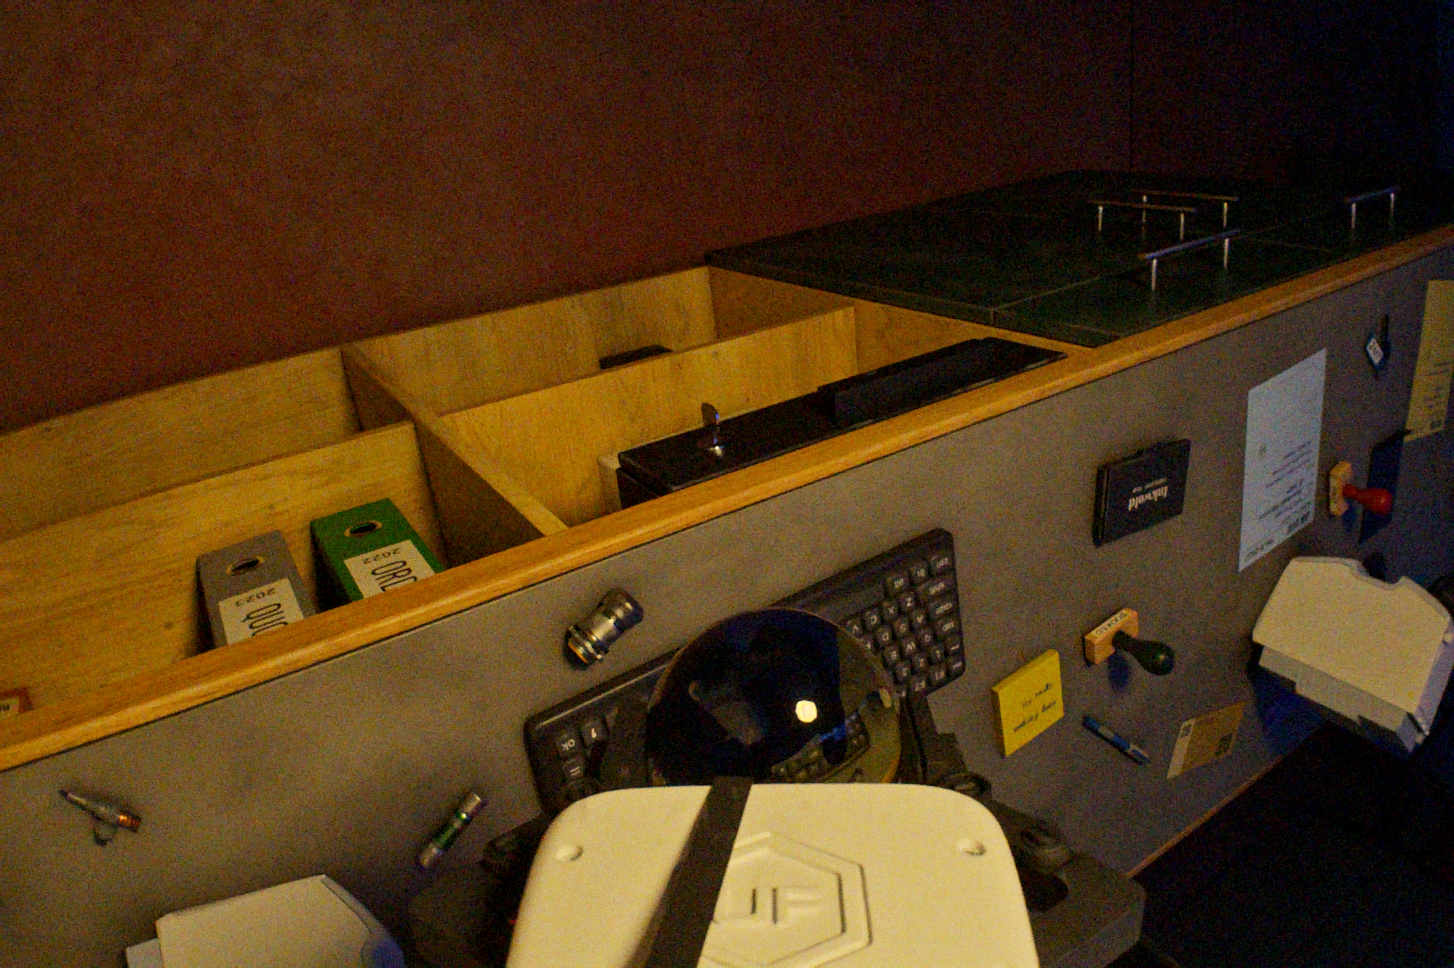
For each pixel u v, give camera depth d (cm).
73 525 83.9
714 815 20.6
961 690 84.7
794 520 69.5
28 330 116.1
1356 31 252.0
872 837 20.0
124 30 112.4
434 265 141.6
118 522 86.1
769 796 21.5
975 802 21.3
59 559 83.9
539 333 141.2
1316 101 246.9
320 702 54.8
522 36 139.4
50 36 107.1
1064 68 195.6
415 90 133.9
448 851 61.9
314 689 54.4
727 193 163.3
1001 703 86.7
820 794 21.5
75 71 110.4
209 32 118.4
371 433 96.6
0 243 111.1
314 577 97.0
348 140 131.2
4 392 116.1
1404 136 280.2
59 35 107.8
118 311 121.9
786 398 121.6
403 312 141.1
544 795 63.4
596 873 19.5
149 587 89.0
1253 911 323.9
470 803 60.5
